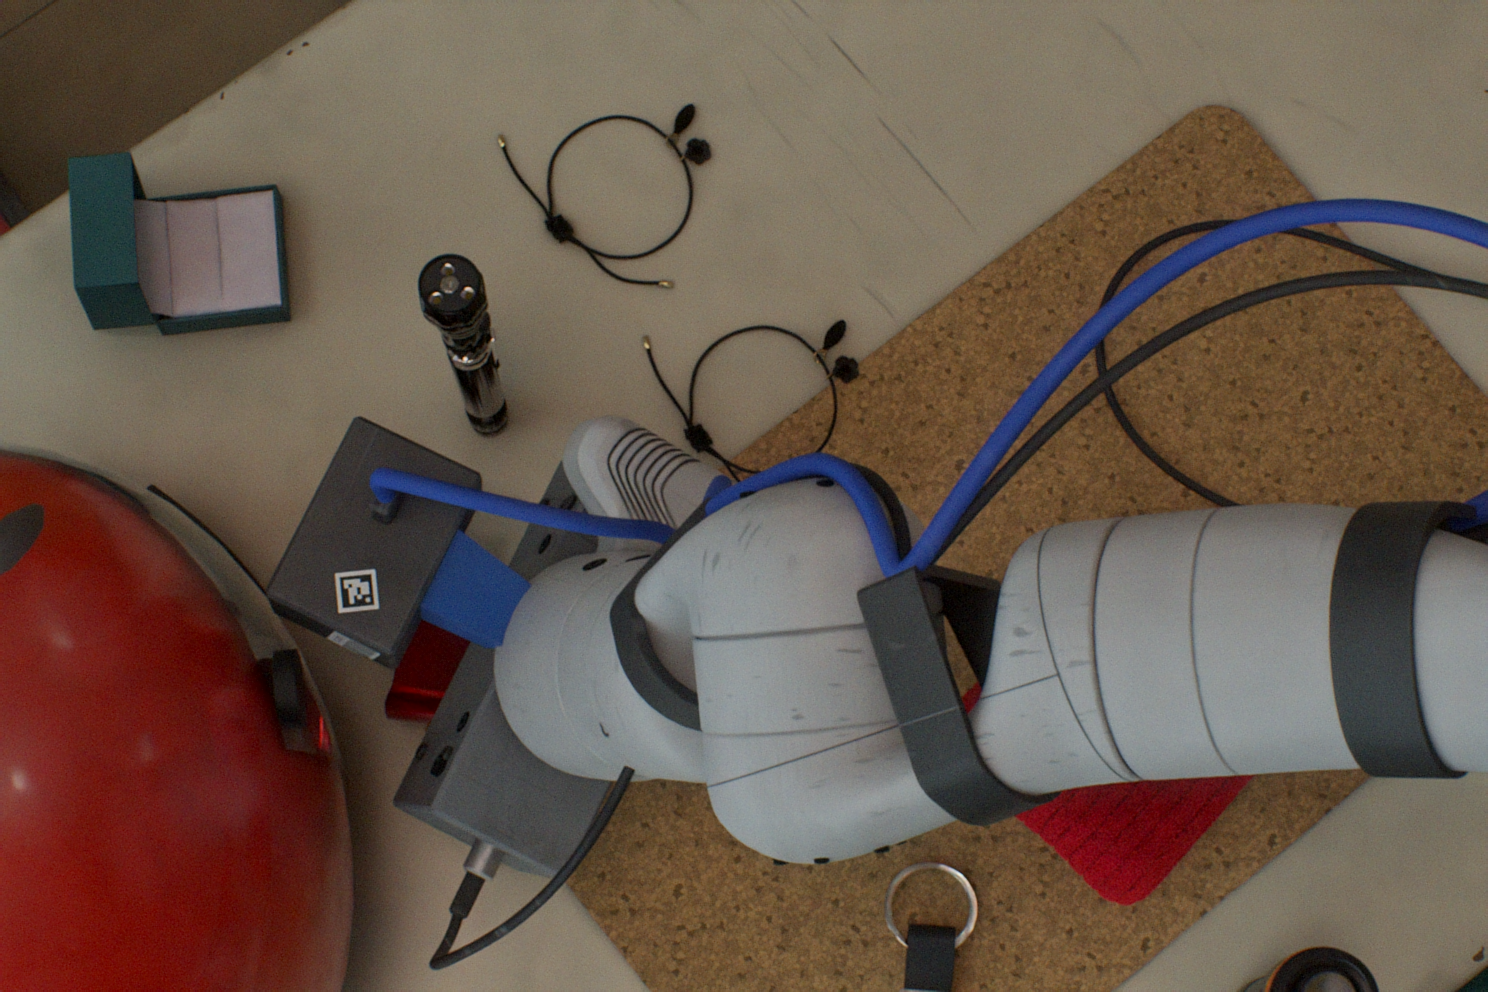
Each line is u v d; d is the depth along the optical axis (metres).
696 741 0.847
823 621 0.762
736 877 1.063
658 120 1.139
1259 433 1.108
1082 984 1.055
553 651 0.893
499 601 0.929
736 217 1.130
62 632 0.858
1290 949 1.062
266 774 0.899
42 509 0.895
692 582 0.785
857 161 1.136
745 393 1.112
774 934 1.058
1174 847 1.034
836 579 0.762
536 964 1.057
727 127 1.139
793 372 1.114
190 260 1.105
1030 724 0.736
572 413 1.109
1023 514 1.099
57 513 0.898
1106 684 0.723
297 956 0.908
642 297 1.121
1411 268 1.123
